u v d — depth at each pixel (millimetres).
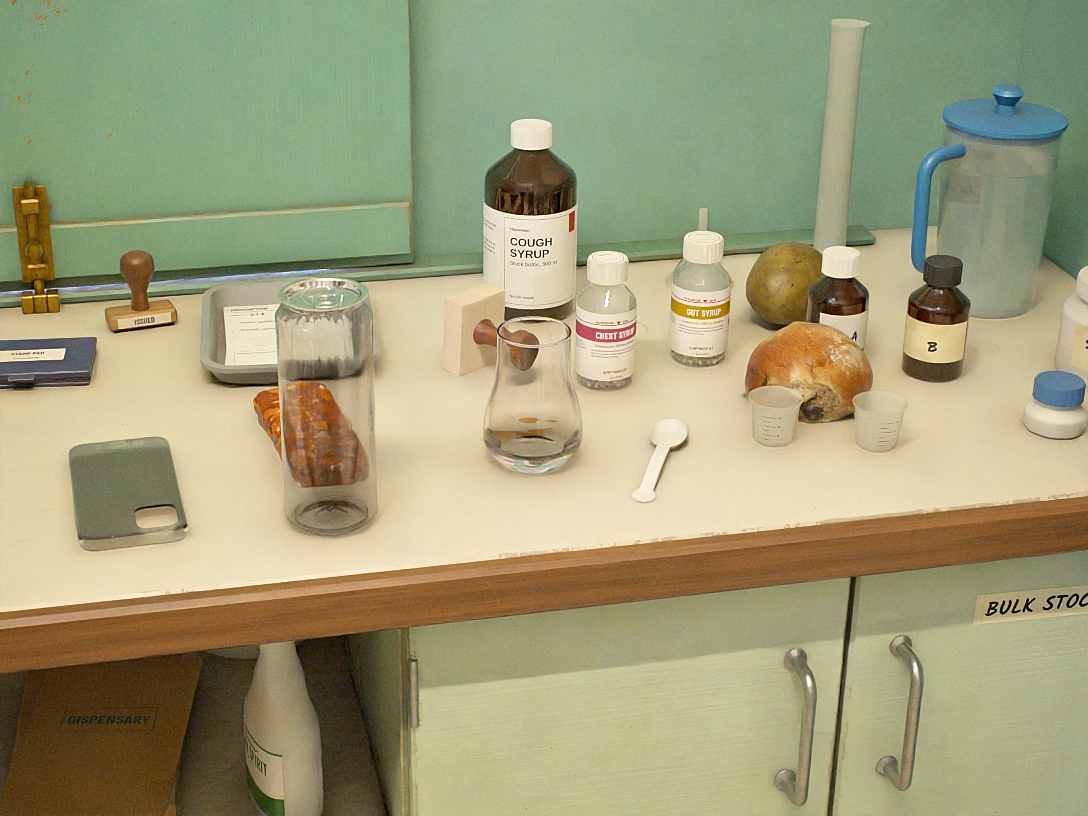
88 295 1680
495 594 1278
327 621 1256
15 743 1520
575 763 1393
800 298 1618
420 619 1272
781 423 1482
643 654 1366
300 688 1430
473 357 1555
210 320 1599
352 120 1679
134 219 1667
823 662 1408
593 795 1410
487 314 1548
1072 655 1462
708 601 1360
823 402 1473
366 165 1700
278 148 1674
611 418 1485
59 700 1573
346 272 1733
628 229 1827
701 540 1310
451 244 1790
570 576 1286
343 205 1711
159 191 1665
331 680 1648
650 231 1833
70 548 1288
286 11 1624
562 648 1347
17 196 1628
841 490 1381
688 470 1406
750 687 1401
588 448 1437
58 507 1340
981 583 1411
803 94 1810
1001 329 1660
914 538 1340
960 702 1456
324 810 1483
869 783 1469
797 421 1485
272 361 1554
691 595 1321
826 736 1439
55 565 1267
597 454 1428
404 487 1375
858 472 1408
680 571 1305
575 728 1380
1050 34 1786
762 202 1849
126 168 1649
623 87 1764
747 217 1852
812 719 1378
